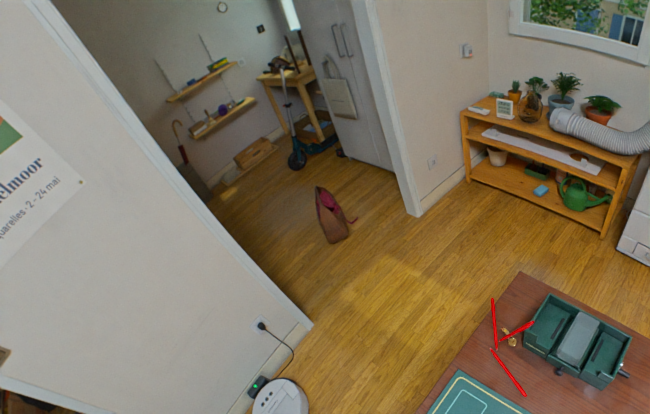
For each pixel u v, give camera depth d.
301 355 1.468
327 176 2.209
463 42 1.368
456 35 1.296
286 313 1.346
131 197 0.516
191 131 1.680
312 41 1.342
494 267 1.757
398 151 1.501
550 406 0.658
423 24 1.095
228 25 1.488
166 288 0.739
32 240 0.297
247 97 2.030
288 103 1.772
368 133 1.877
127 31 0.875
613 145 1.369
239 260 0.983
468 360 0.703
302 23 1.237
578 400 0.665
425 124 1.538
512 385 0.678
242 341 1.156
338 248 1.819
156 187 0.577
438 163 1.831
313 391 1.380
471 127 1.902
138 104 1.238
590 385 0.682
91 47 0.737
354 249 1.814
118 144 0.417
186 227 0.731
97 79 0.293
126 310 0.616
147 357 0.734
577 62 1.393
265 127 2.449
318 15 1.157
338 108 1.753
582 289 1.702
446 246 1.827
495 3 1.277
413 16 1.023
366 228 1.902
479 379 0.683
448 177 1.997
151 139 0.496
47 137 0.253
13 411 0.793
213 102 1.814
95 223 0.442
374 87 1.189
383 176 2.177
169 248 0.700
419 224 1.916
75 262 0.419
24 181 0.241
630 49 1.165
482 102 1.699
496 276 1.727
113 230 0.500
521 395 0.668
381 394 1.394
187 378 0.931
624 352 0.625
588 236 1.897
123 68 0.996
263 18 1.700
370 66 1.088
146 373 0.743
